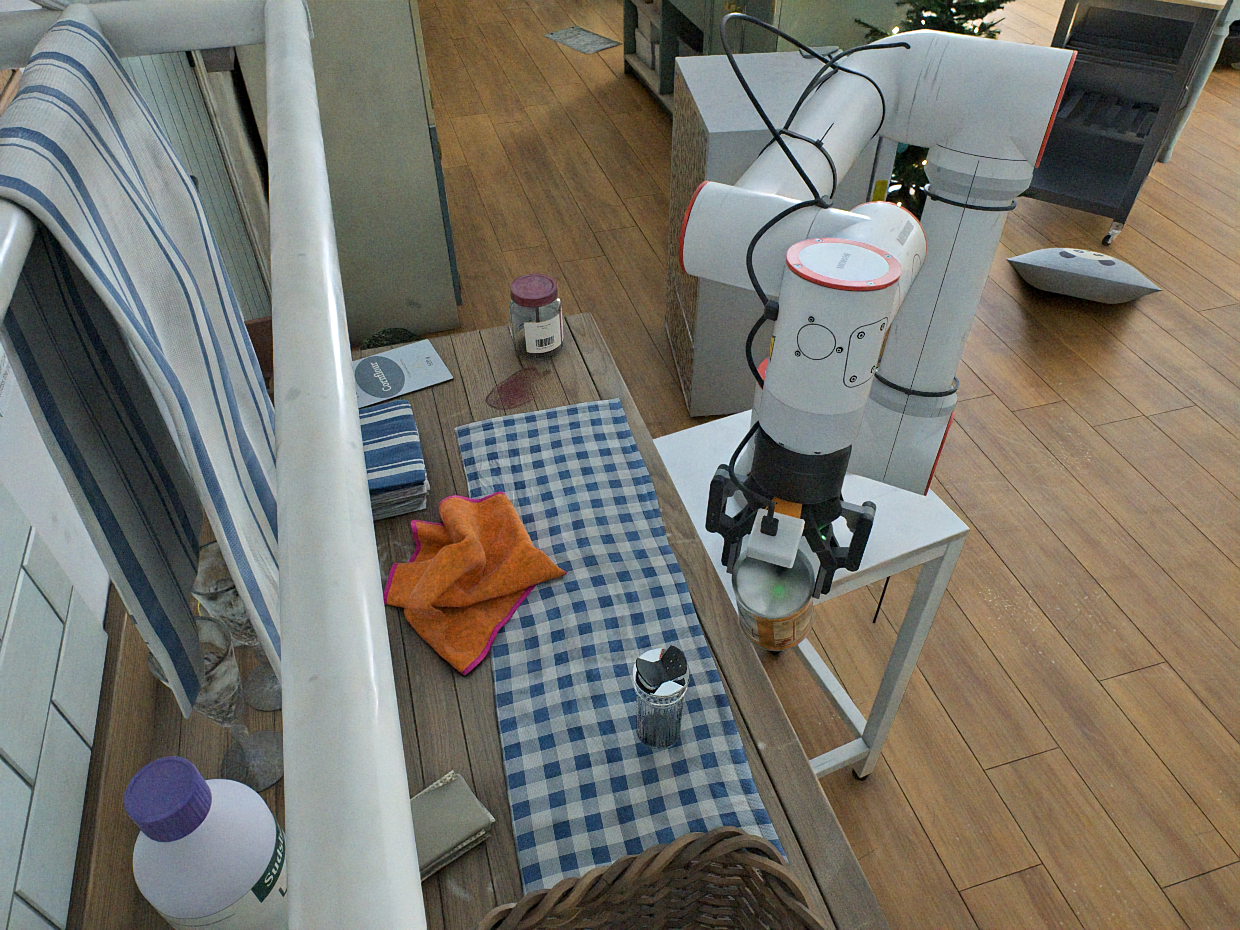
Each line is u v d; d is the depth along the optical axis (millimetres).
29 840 631
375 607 188
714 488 752
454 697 901
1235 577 2150
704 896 704
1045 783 1775
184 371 452
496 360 1310
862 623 2061
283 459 217
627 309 3004
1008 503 2335
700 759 846
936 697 1918
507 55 4762
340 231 2593
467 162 3827
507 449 1166
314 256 283
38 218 330
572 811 811
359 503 209
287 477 211
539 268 3198
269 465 641
